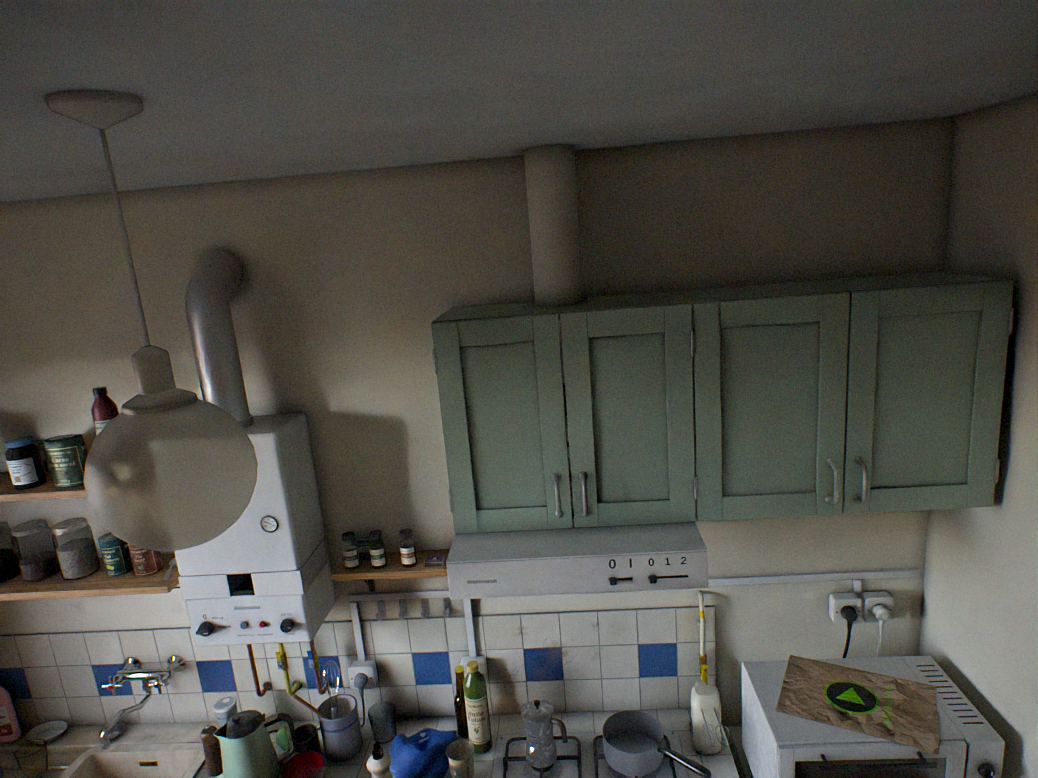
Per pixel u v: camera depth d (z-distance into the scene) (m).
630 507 1.639
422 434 1.959
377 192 1.801
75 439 1.850
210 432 0.865
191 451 0.838
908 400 1.547
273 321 1.902
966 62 1.012
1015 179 1.477
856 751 1.584
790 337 1.527
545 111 1.135
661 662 2.090
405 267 1.845
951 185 1.718
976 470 1.570
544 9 0.612
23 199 1.824
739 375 1.554
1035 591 1.499
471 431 1.622
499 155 1.710
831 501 1.581
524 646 2.102
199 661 2.180
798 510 1.617
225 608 1.877
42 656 2.208
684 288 1.819
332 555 2.070
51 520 2.093
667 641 2.071
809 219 1.759
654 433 1.598
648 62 0.847
